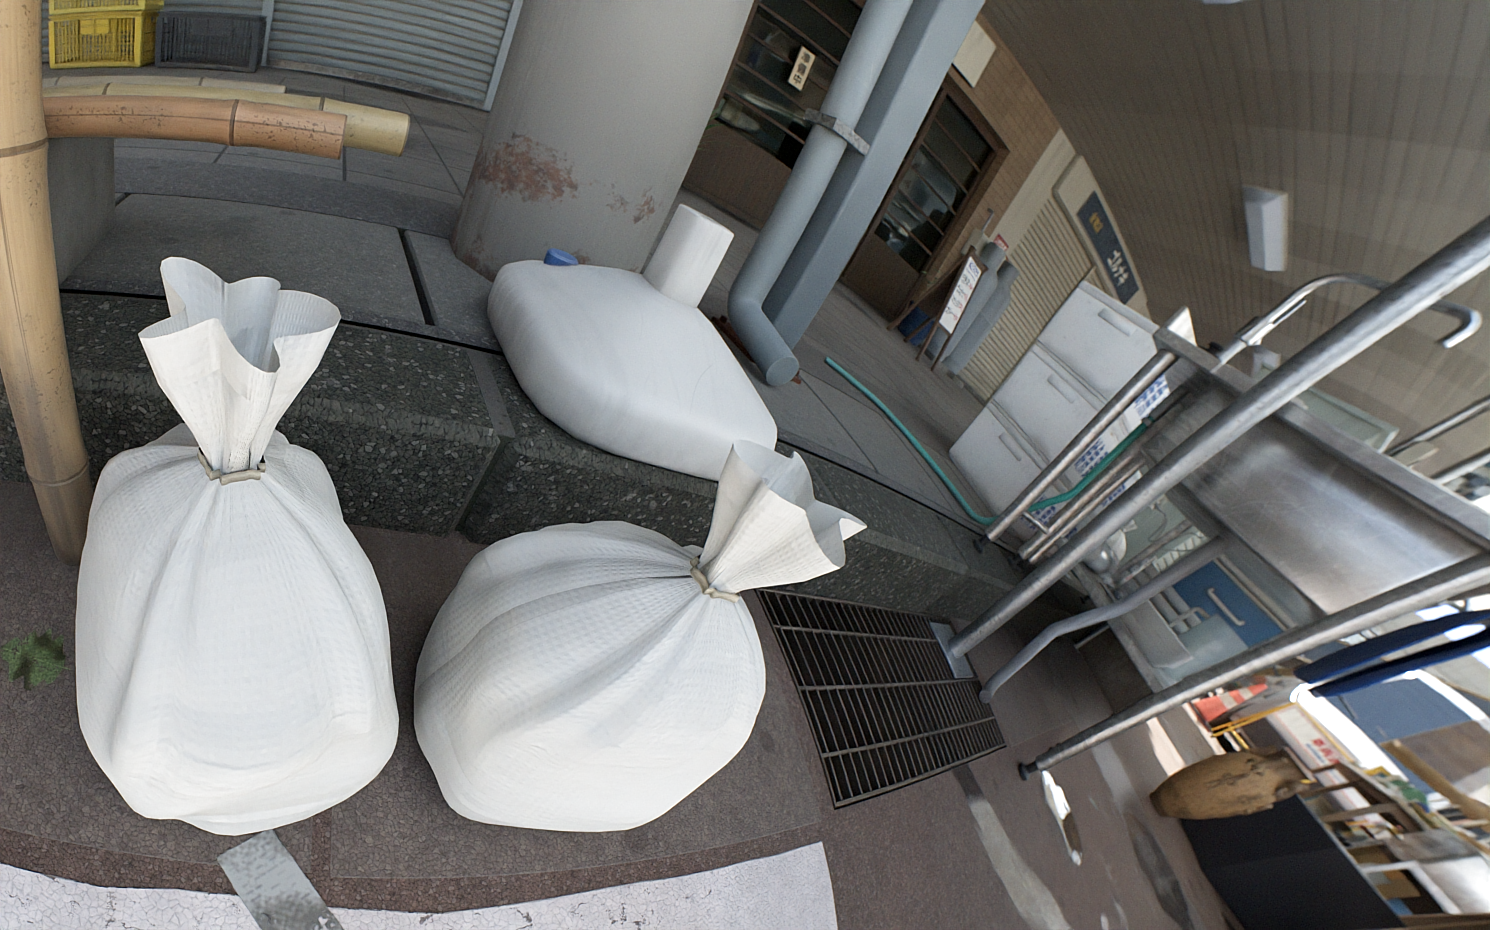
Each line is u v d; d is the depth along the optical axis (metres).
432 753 0.390
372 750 0.323
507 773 0.327
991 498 0.904
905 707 0.539
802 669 0.567
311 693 0.263
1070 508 0.521
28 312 0.293
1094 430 0.359
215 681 0.248
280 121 0.352
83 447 0.416
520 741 0.301
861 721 0.520
